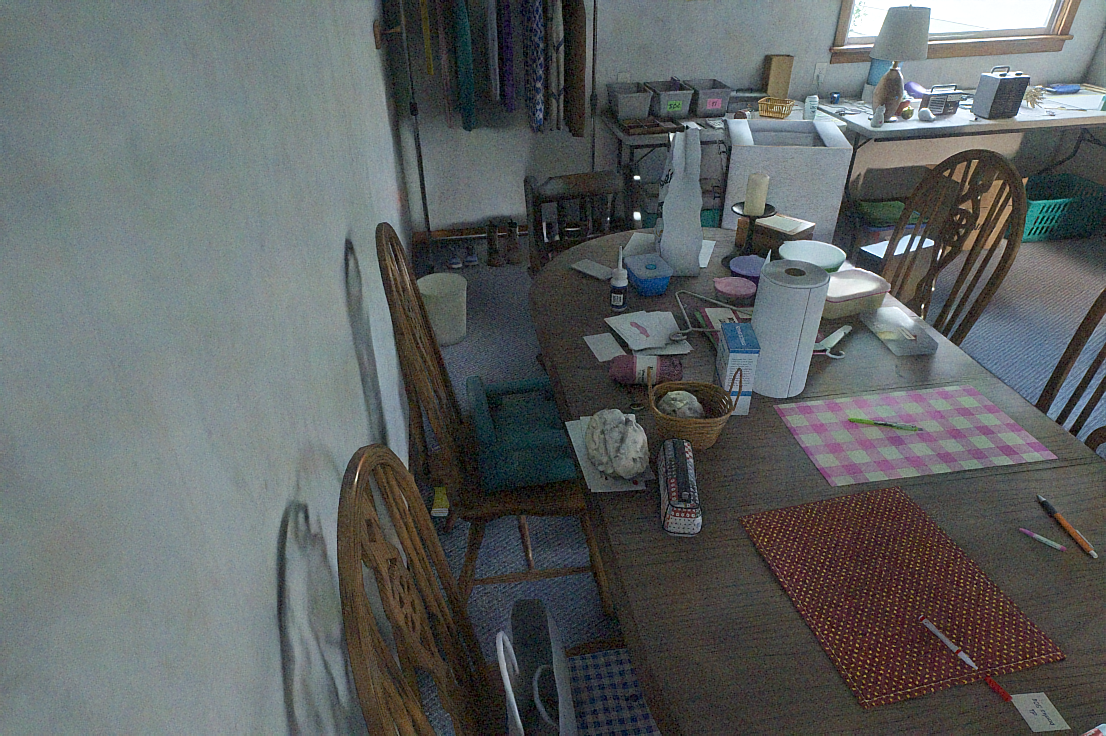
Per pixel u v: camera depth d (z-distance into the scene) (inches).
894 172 179.99
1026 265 154.14
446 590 47.26
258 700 25.54
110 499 16.54
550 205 169.47
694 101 151.20
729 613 42.65
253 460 27.55
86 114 17.30
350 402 52.11
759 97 153.74
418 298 71.01
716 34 154.47
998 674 39.09
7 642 12.64
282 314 34.39
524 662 50.78
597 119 160.16
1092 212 166.31
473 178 162.82
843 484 52.23
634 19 150.04
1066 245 162.98
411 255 153.87
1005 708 37.56
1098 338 127.51
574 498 68.39
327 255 48.62
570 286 81.08
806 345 59.14
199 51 26.18
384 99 119.68
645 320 73.12
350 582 28.48
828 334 71.09
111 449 16.81
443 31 130.40
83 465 15.55
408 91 150.38
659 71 156.69
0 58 14.16
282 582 29.93
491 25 128.35
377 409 67.65
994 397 61.52
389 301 54.37
